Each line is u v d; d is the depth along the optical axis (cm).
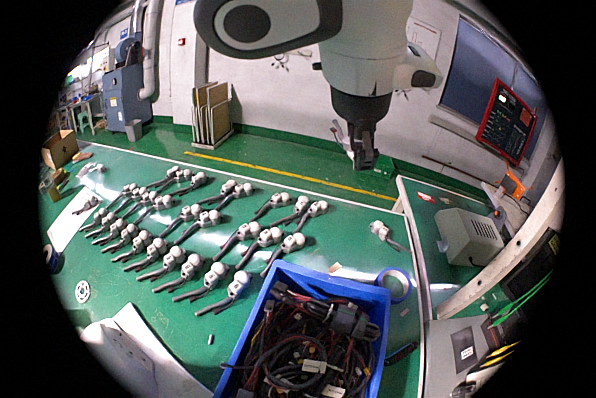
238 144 251.9
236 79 231.4
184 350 26.9
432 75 15.1
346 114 22.4
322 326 27.3
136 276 35.6
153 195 52.7
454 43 143.0
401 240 58.4
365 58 13.6
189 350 27.3
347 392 18.6
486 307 36.1
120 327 23.7
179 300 35.1
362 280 46.6
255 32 10.5
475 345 29.0
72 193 46.3
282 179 207.9
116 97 193.2
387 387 25.2
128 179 60.2
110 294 29.0
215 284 39.6
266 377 19.0
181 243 46.4
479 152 216.9
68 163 59.1
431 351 30.9
